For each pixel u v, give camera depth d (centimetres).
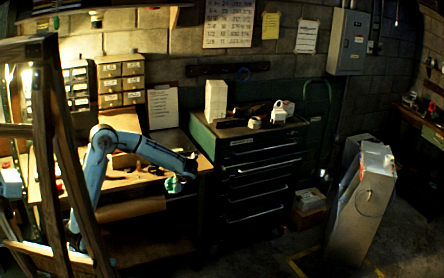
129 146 126.0
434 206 269.6
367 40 263.8
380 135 354.6
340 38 249.3
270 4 222.8
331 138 314.6
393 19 285.5
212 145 194.1
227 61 229.5
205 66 220.9
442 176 296.3
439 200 264.6
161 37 201.3
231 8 210.9
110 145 121.7
